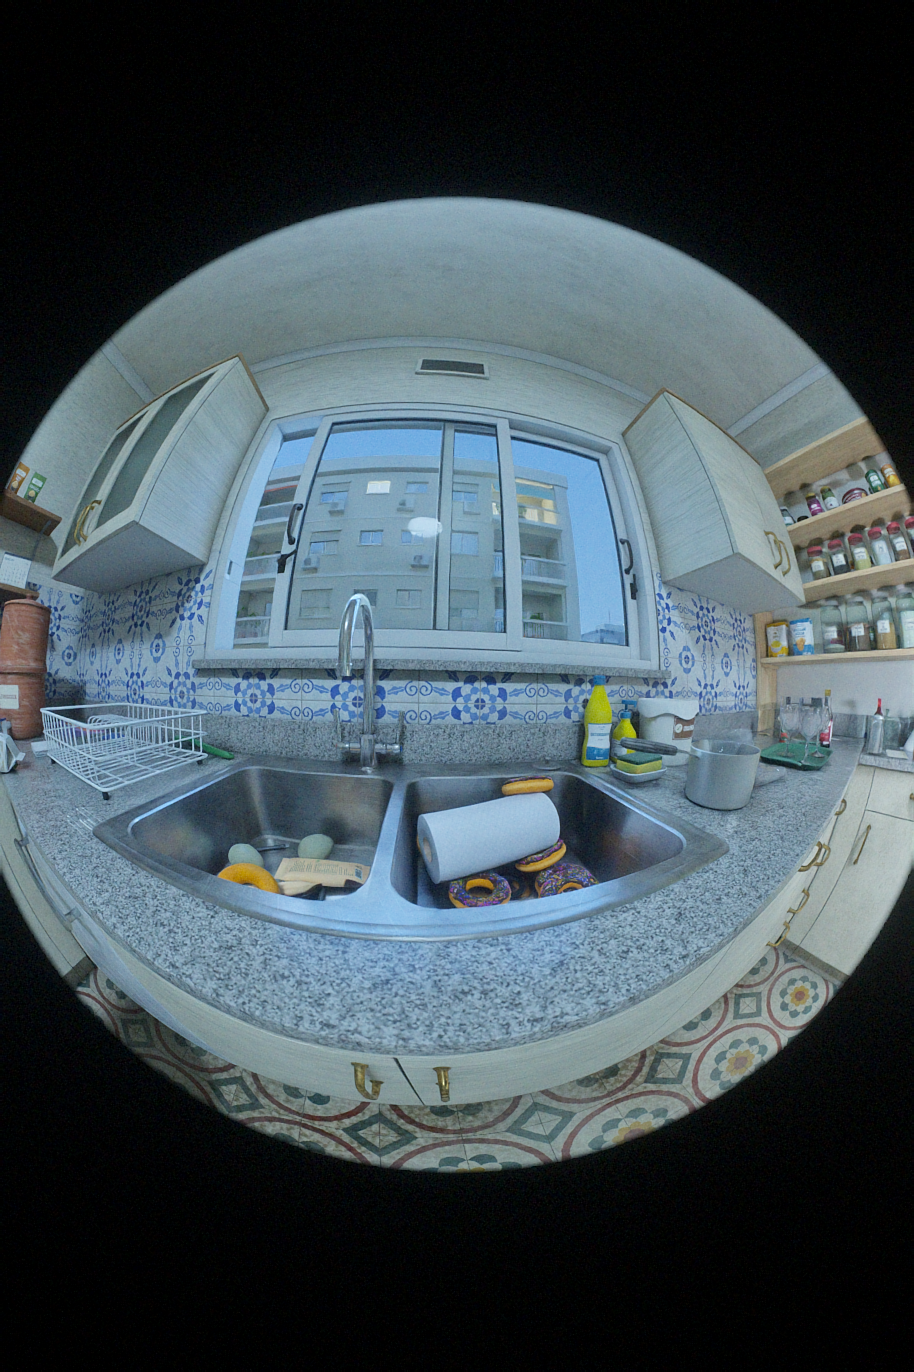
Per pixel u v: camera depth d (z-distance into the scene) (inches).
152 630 22.72
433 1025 3.12
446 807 22.14
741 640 32.49
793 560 19.84
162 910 3.70
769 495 19.67
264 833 19.76
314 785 21.03
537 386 28.41
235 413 17.51
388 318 18.91
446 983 4.51
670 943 4.36
